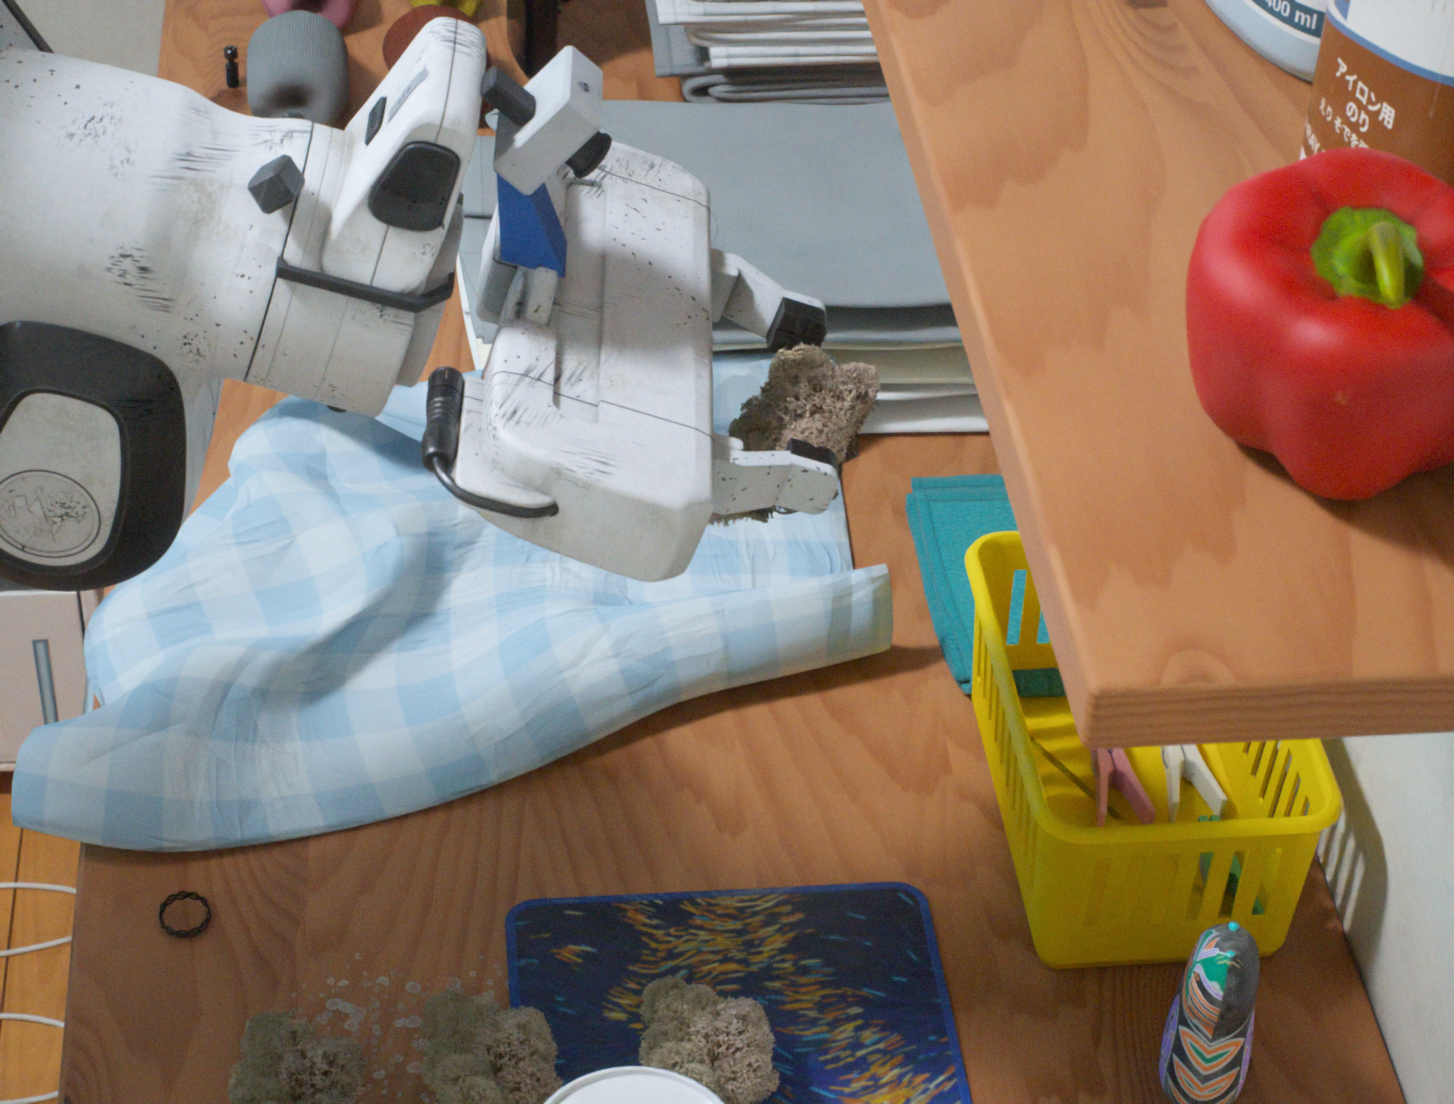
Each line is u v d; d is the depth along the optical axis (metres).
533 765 1.242
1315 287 0.661
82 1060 1.110
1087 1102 1.116
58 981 2.204
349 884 1.191
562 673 1.252
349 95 1.692
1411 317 0.654
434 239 0.897
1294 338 0.652
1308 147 0.789
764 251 1.440
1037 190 0.802
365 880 1.193
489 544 1.345
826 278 1.403
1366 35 0.745
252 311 0.901
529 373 0.903
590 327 0.940
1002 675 1.176
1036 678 1.287
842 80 1.682
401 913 1.180
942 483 1.404
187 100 0.909
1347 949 1.186
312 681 1.265
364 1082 1.109
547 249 0.926
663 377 0.927
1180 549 0.679
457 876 1.198
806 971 1.162
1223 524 0.687
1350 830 1.189
